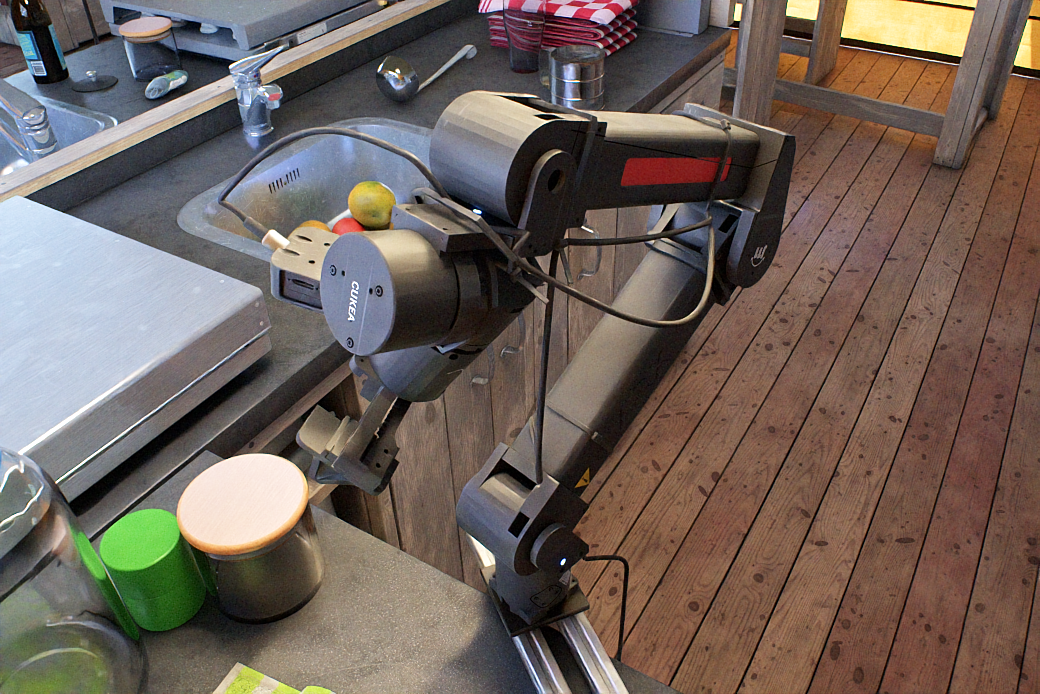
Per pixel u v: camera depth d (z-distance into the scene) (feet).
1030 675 5.390
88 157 4.265
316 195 4.899
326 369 3.347
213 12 5.718
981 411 7.371
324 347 3.309
